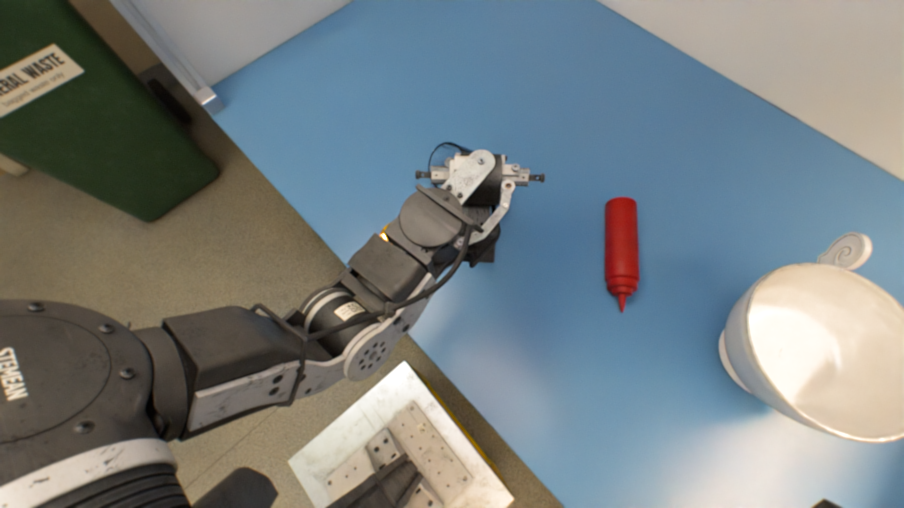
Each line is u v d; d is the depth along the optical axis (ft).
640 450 1.892
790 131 2.607
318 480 2.590
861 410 1.694
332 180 2.537
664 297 2.185
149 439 0.624
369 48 2.998
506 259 2.295
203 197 5.285
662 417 1.947
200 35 2.605
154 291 4.775
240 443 4.096
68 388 0.587
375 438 2.633
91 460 0.533
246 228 5.086
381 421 2.721
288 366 0.927
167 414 0.715
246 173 5.422
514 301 2.195
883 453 1.865
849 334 1.860
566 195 2.454
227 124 2.737
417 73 2.886
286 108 2.782
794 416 1.560
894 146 2.359
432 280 1.223
